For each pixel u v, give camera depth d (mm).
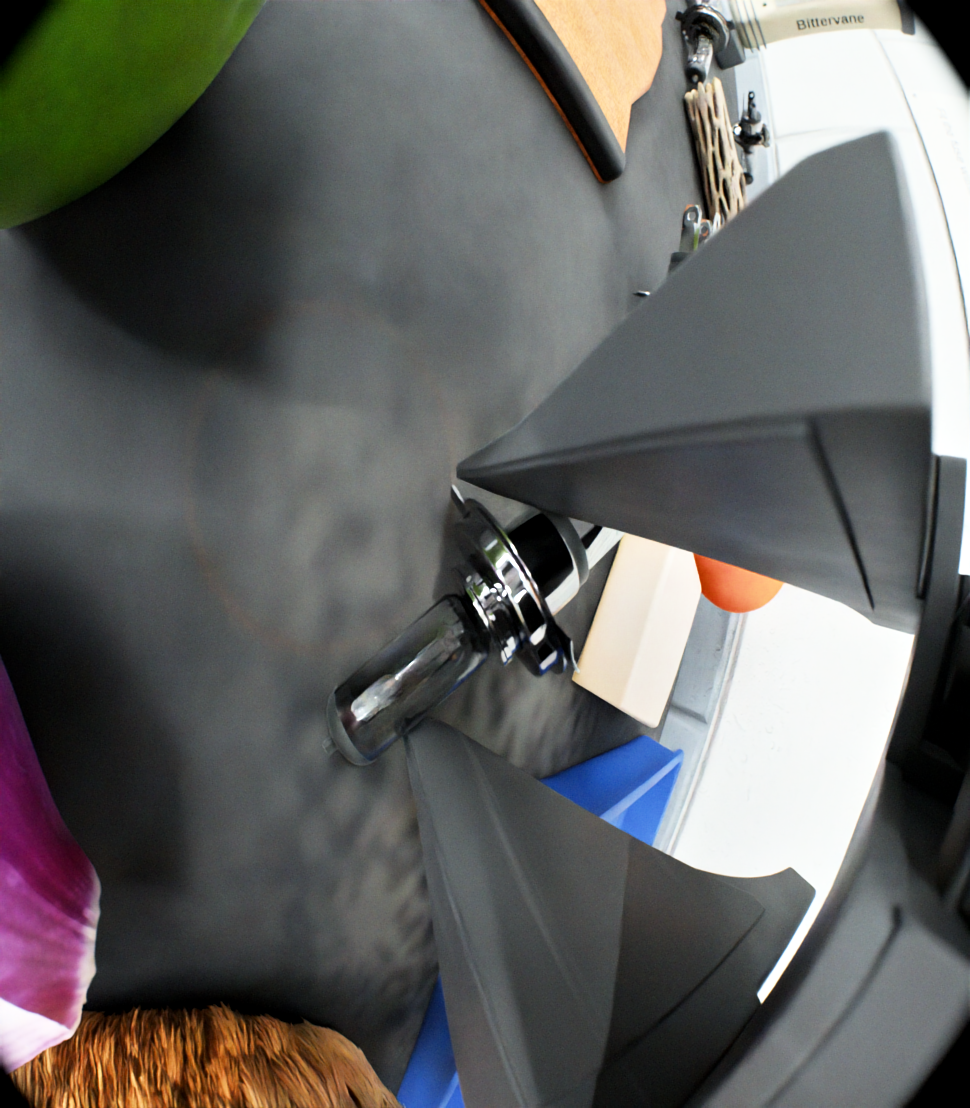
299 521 70
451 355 86
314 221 59
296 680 75
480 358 92
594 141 96
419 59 61
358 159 61
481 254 86
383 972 111
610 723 196
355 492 77
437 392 86
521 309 98
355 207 63
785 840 210
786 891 57
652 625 136
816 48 171
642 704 146
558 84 82
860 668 190
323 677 79
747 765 250
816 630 224
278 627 71
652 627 136
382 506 82
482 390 95
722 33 124
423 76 63
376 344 74
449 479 93
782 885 59
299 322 62
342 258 64
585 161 104
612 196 117
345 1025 103
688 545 60
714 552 57
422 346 81
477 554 73
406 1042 134
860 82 138
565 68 77
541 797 73
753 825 234
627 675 133
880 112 130
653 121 131
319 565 75
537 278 100
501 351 96
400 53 58
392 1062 130
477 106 74
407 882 110
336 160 58
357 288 68
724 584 195
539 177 93
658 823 220
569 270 108
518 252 93
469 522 75
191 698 60
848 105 162
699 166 172
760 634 262
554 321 108
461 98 71
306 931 86
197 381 52
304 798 81
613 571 154
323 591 76
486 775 74
